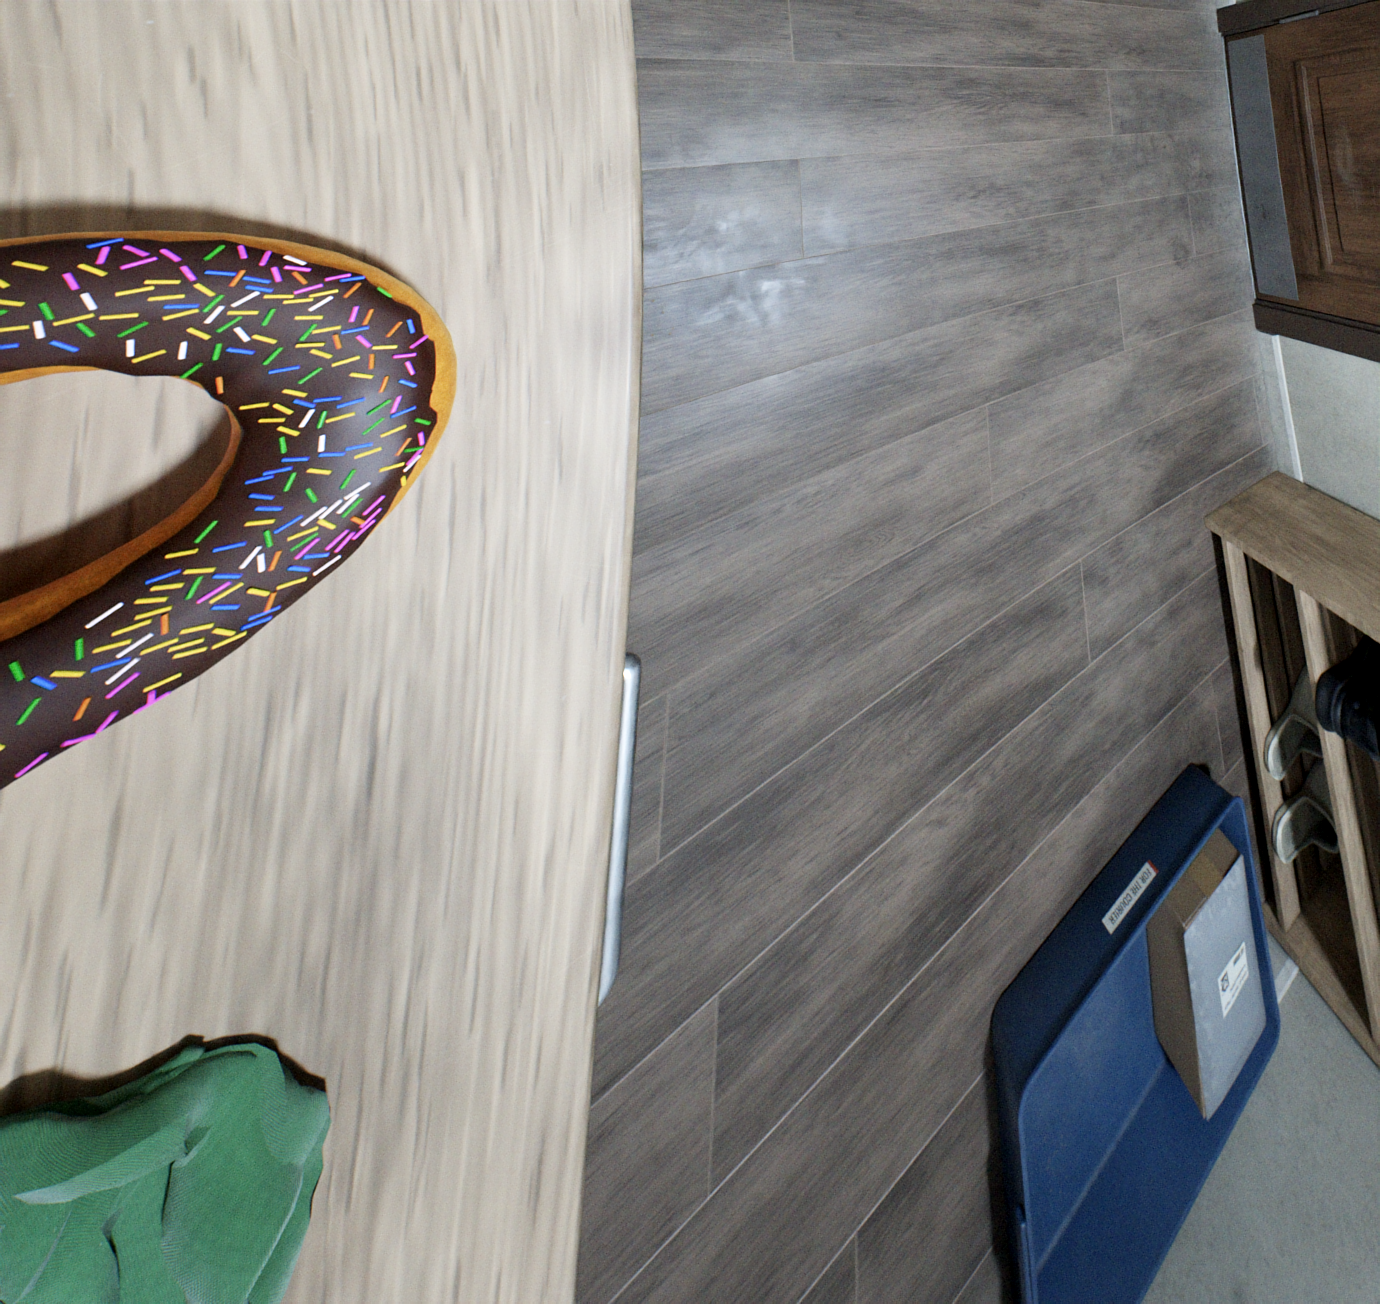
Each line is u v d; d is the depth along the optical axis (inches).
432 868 7.19
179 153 6.58
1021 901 47.43
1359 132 59.86
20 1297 5.83
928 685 44.72
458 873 7.28
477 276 7.50
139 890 6.32
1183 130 66.68
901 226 46.14
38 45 6.29
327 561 6.10
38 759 5.36
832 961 40.63
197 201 6.60
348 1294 6.90
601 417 7.99
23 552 6.07
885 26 47.10
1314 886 60.85
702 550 37.77
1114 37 61.87
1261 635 61.46
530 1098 7.55
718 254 39.12
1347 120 60.71
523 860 7.54
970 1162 44.36
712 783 37.67
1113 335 57.48
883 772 42.74
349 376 6.14
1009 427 49.99
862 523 42.87
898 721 43.45
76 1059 6.17
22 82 6.24
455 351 7.37
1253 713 59.20
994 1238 44.87
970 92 50.96
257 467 5.89
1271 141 67.48
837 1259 40.13
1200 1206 48.67
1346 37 60.70
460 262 7.44
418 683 7.15
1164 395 60.45
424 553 7.19
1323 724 52.76
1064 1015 44.60
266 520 5.87
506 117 7.75
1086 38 59.55
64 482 6.18
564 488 7.78
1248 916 52.16
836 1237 40.14
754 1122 38.26
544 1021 7.61
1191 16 69.51
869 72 45.92
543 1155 7.60
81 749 6.18
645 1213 35.72
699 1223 36.86
